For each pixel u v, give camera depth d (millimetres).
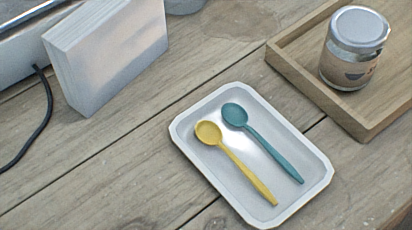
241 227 585
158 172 623
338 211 596
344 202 602
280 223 571
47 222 590
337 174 621
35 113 671
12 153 639
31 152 640
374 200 603
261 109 661
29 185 616
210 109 668
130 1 607
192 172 623
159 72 707
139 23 643
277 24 753
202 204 601
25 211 598
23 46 654
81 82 614
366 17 630
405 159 632
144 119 665
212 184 599
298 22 708
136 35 652
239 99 678
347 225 587
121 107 675
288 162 614
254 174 605
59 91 690
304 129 656
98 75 633
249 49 729
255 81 698
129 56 664
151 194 608
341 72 647
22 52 659
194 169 625
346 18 630
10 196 608
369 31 618
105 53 621
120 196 607
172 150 640
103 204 601
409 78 689
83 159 634
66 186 614
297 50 717
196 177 619
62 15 663
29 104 679
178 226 587
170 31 748
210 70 708
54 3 647
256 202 600
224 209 597
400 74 693
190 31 748
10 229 587
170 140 648
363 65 632
